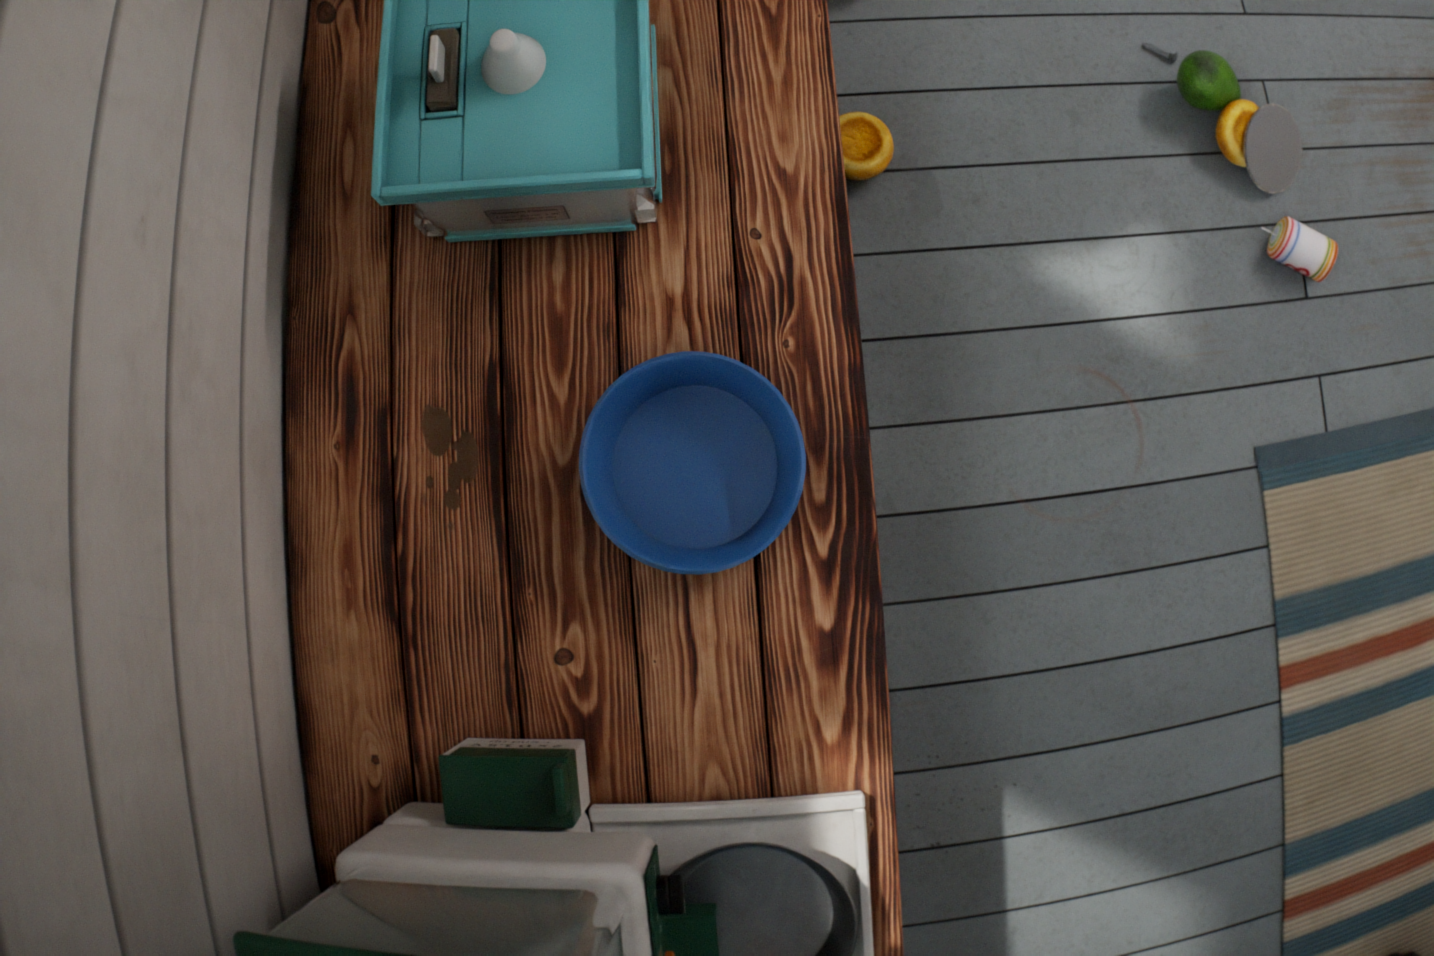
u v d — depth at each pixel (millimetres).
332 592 747
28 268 462
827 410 794
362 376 797
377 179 710
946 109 1156
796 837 687
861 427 790
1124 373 1072
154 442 582
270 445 764
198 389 653
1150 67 1175
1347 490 1027
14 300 446
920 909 907
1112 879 911
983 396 1065
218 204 709
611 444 769
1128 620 996
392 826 609
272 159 815
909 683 981
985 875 917
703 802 698
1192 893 901
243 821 591
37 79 475
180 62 652
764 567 759
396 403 791
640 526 758
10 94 448
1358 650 972
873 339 1082
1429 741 934
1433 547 1003
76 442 492
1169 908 896
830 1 1193
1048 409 1061
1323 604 990
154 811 484
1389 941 856
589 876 537
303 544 757
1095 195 1129
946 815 938
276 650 713
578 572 756
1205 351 1078
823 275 824
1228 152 1113
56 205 493
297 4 876
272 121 817
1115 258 1108
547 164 730
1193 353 1078
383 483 773
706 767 714
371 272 822
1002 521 1028
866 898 664
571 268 824
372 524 764
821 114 862
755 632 745
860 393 797
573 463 780
